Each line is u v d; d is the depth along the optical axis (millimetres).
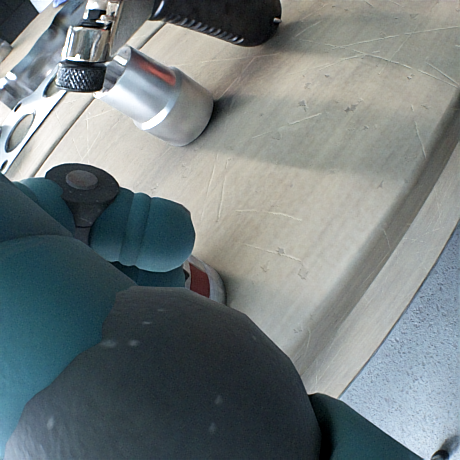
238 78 164
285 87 149
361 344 606
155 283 63
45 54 261
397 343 787
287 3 175
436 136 113
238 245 129
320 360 625
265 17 150
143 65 125
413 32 133
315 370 622
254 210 132
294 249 120
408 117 120
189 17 129
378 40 139
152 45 212
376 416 738
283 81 151
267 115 147
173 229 54
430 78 122
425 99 119
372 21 145
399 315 596
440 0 134
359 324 621
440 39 126
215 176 146
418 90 122
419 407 702
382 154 119
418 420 690
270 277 120
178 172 155
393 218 113
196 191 147
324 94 139
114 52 121
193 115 145
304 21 163
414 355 758
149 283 63
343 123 130
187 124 146
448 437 636
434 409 683
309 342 115
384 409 737
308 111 139
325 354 626
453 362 707
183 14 126
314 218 121
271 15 151
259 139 144
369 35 143
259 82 157
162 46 206
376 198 114
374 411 745
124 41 120
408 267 621
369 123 126
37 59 258
